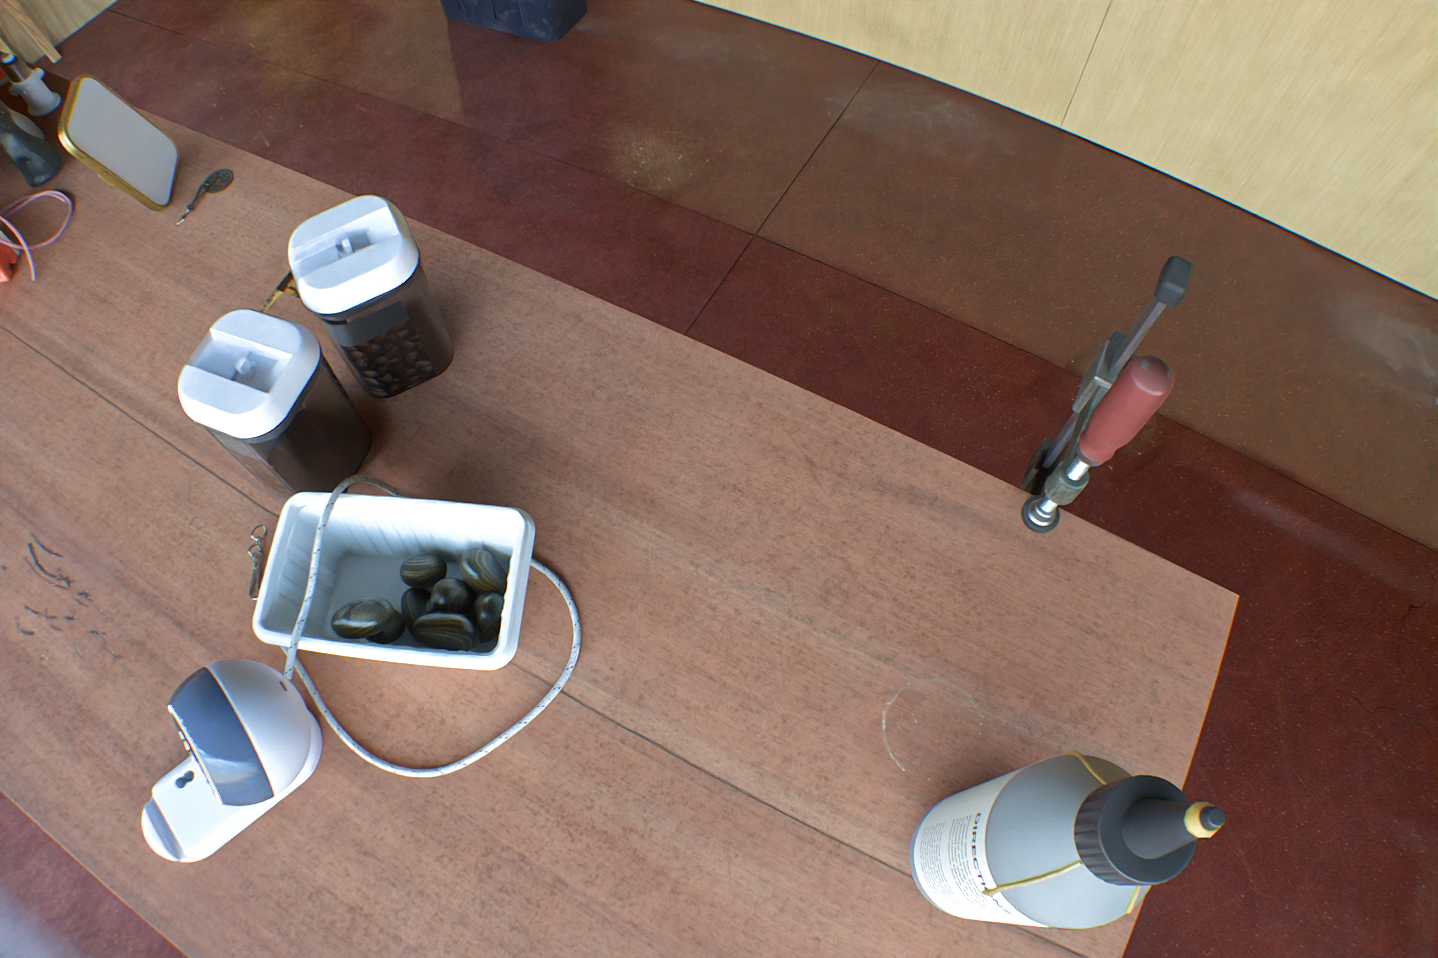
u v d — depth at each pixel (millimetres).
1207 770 1571
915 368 1998
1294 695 1633
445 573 631
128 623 626
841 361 2006
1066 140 2363
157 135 837
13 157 815
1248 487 1856
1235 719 1616
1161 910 1454
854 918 537
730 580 646
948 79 2443
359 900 539
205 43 2644
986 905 420
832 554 655
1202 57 1966
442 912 537
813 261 2141
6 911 1435
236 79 2538
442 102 2437
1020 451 1900
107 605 632
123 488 681
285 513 585
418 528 613
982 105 2424
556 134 2359
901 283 2111
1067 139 2365
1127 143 2298
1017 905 375
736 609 636
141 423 710
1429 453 1895
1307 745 1585
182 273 788
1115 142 2317
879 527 664
